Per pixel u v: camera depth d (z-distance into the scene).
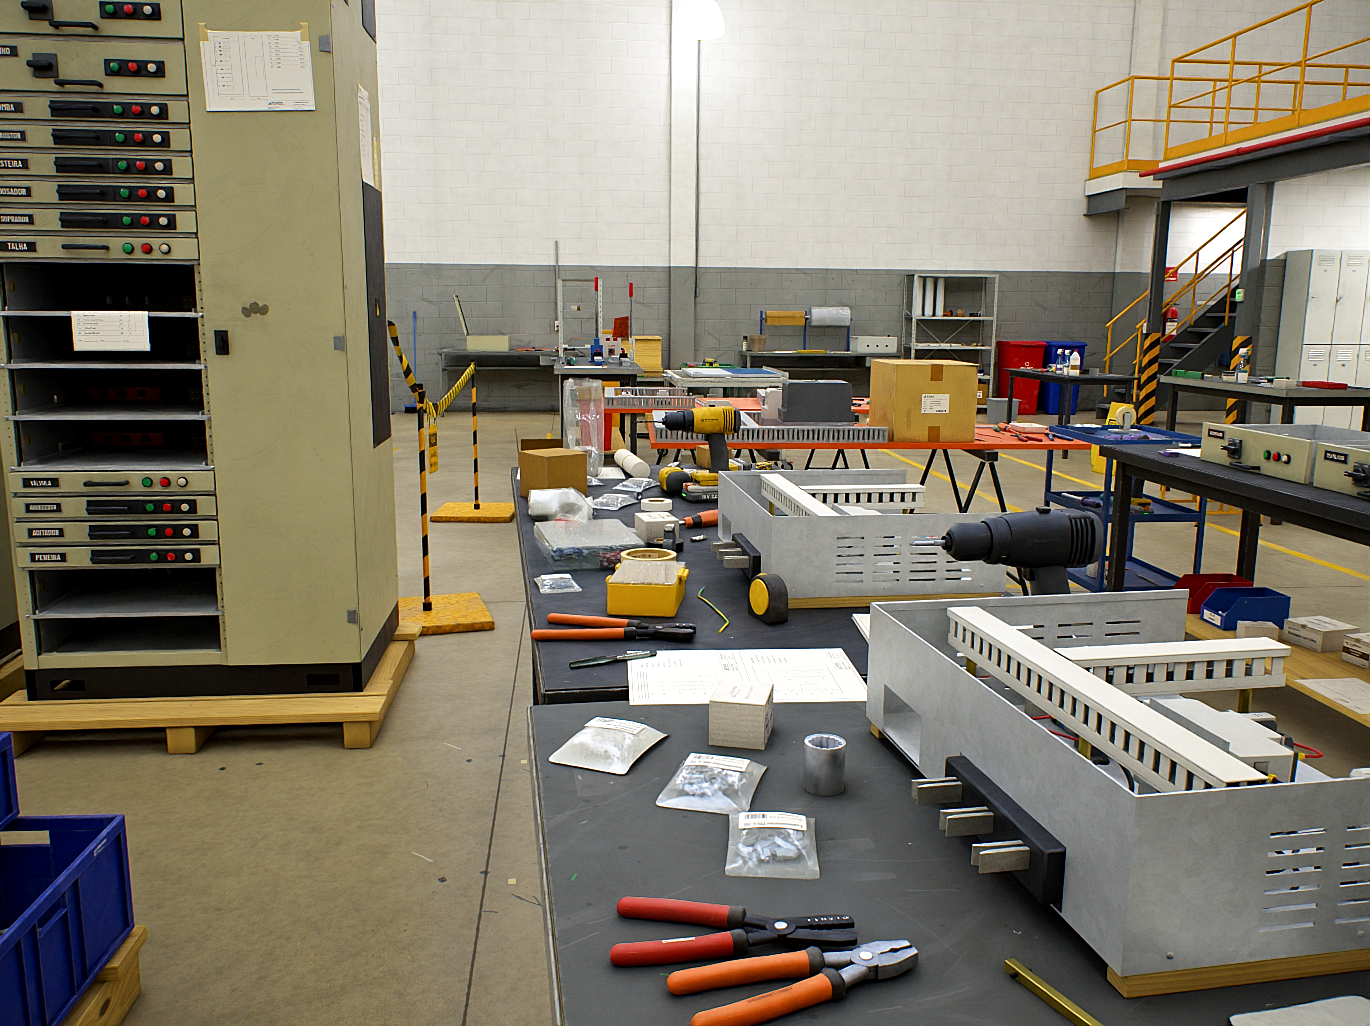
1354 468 3.183
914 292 14.216
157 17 3.066
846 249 14.505
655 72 13.860
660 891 0.893
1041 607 1.250
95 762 3.237
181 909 2.452
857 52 14.067
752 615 1.705
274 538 3.361
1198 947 0.761
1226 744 0.877
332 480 3.348
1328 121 9.966
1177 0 14.362
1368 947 0.789
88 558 3.316
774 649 1.534
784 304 14.552
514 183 13.927
